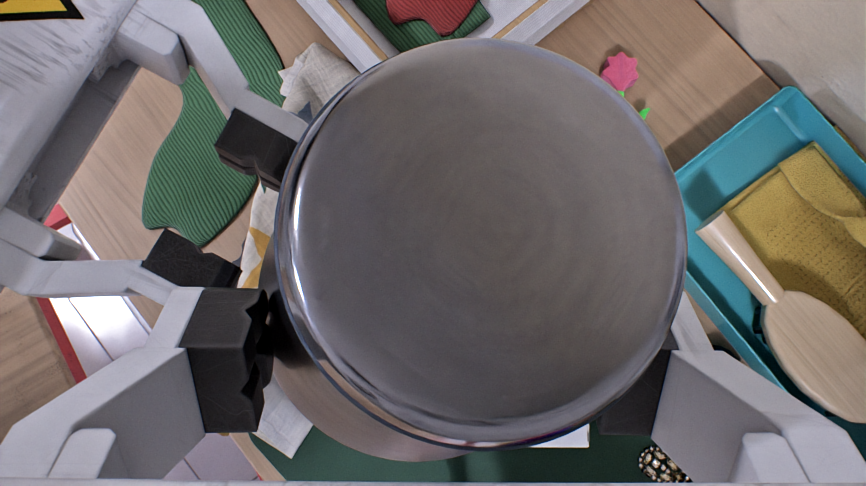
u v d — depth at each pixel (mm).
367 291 75
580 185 79
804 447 90
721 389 100
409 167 77
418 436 77
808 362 473
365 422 116
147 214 527
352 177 76
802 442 91
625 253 78
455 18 545
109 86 178
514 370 75
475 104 79
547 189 79
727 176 536
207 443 1346
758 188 525
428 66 80
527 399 74
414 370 74
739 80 553
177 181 530
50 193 172
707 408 104
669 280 78
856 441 499
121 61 177
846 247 518
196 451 1343
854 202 514
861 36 478
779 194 525
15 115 145
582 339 76
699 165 537
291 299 76
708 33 560
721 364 104
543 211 78
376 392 73
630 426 116
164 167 533
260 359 123
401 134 78
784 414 95
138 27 159
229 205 527
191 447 115
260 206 437
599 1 565
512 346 75
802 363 473
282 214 77
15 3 147
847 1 469
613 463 495
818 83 539
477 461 495
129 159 537
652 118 546
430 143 78
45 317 677
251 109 163
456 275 76
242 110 162
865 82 501
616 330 77
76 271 151
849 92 520
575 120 80
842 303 510
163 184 531
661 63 555
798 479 86
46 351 652
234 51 550
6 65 146
